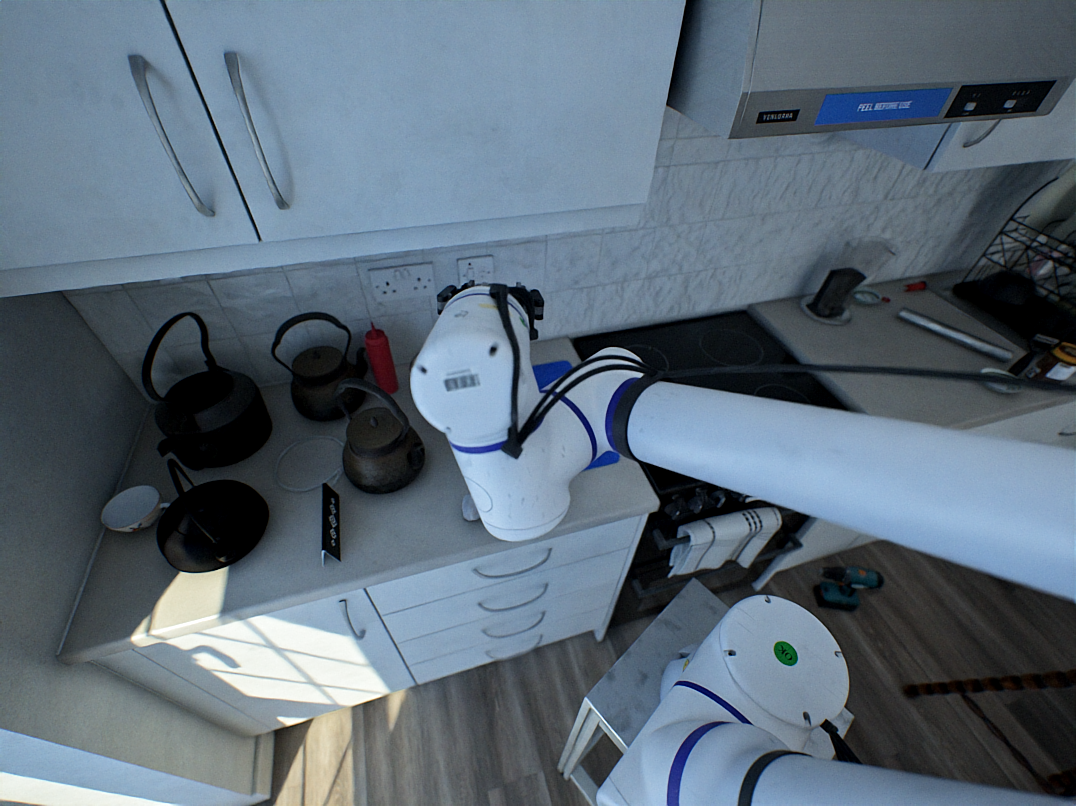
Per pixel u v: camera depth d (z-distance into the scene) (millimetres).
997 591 1823
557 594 1241
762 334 1444
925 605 1778
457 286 1179
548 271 1225
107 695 852
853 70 621
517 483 447
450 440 448
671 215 1216
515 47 610
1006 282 1480
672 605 936
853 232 1444
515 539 481
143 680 930
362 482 943
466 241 793
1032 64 693
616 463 1065
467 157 685
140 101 542
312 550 901
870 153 1263
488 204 741
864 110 660
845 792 344
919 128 964
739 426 389
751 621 641
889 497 310
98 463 944
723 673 609
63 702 761
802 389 1275
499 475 441
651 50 658
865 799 328
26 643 717
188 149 585
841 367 364
